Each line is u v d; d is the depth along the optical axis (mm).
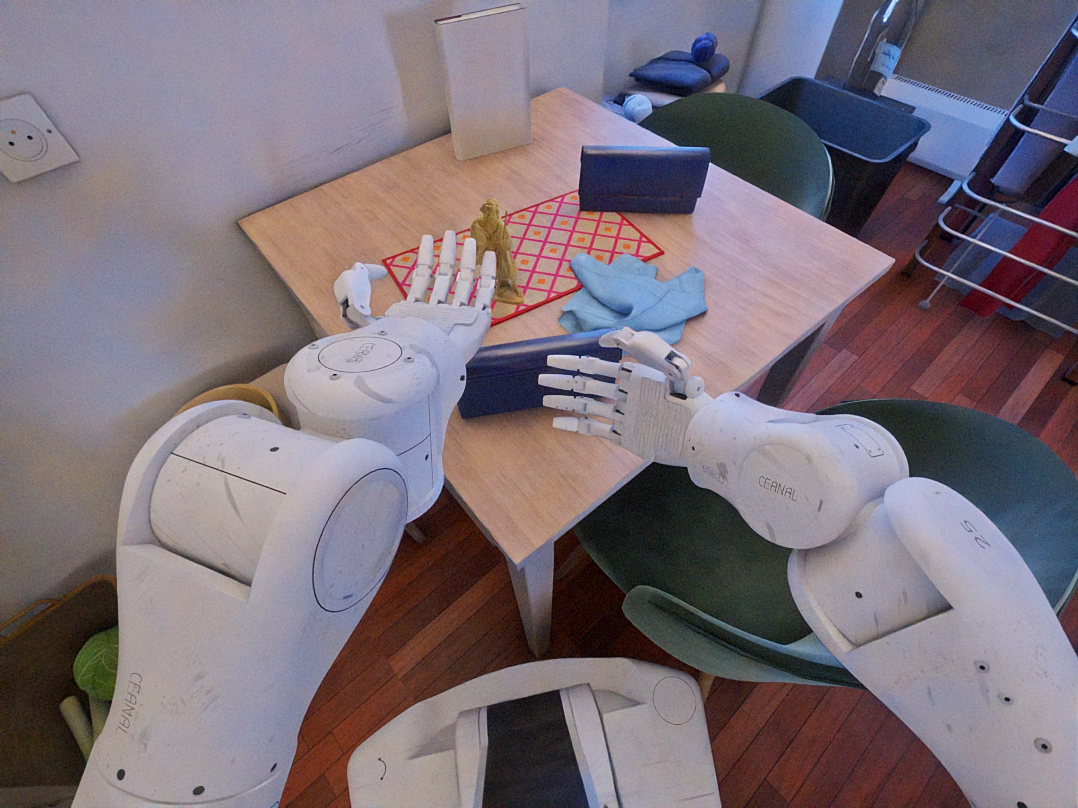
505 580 1273
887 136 1713
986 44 2187
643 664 820
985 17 2144
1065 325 1511
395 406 252
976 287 1613
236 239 910
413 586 1269
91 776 202
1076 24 1204
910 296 1803
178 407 1031
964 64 2273
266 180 884
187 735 199
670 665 1158
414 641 1198
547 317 735
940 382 1589
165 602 202
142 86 704
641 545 832
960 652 251
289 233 858
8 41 602
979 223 2024
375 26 853
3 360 787
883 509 297
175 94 733
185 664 198
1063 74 1309
